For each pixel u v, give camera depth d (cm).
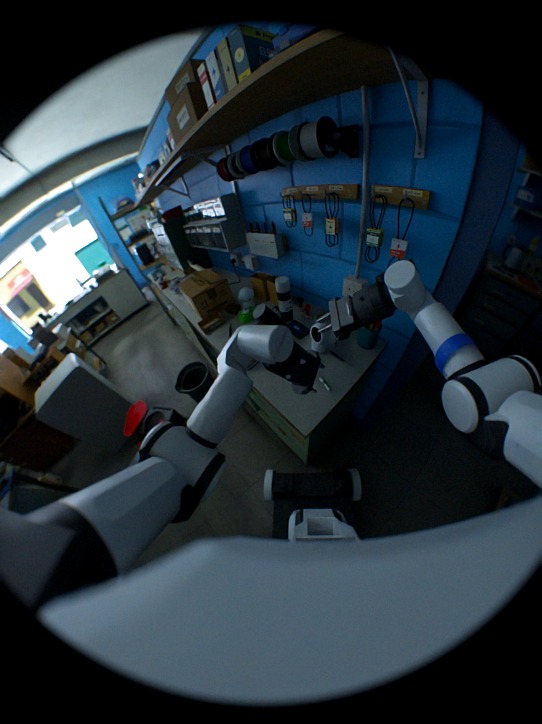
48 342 152.7
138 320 311.3
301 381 43.4
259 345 31.4
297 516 52.0
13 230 163.9
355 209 42.4
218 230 81.5
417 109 14.4
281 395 58.6
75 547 5.5
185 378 162.8
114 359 249.2
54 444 141.2
